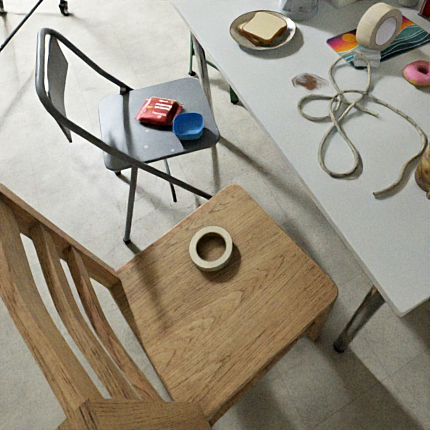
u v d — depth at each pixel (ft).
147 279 3.058
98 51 7.538
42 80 3.054
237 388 2.559
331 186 2.497
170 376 2.611
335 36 3.589
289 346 3.435
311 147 2.720
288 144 2.743
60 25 8.174
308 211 5.084
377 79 3.184
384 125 2.842
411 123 2.836
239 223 3.357
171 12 8.425
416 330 4.105
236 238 3.265
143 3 8.692
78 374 1.342
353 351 3.991
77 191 5.389
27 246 4.855
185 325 2.826
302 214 5.056
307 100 3.042
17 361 3.998
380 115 2.911
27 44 7.749
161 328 2.816
